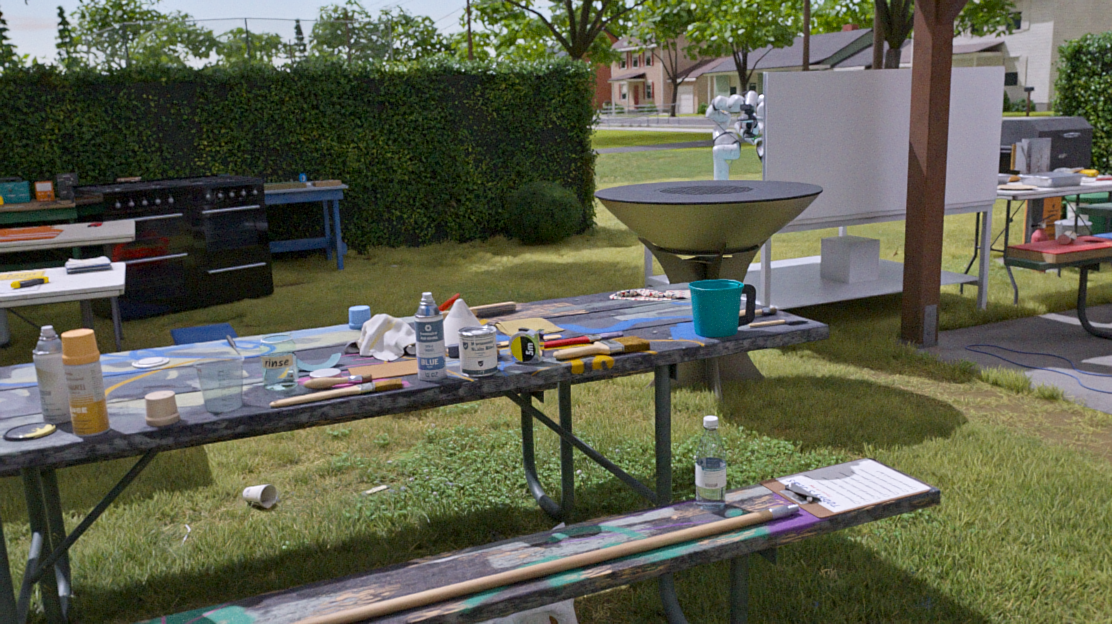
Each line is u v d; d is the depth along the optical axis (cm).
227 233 709.9
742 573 214.2
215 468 363.6
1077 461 342.0
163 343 582.5
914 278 502.4
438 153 898.9
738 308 242.3
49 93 764.7
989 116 545.5
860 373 467.6
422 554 294.1
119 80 779.8
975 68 534.5
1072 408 407.3
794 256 782.3
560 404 298.3
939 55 475.3
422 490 335.9
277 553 292.4
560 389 297.1
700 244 407.4
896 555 277.7
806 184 438.2
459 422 412.2
